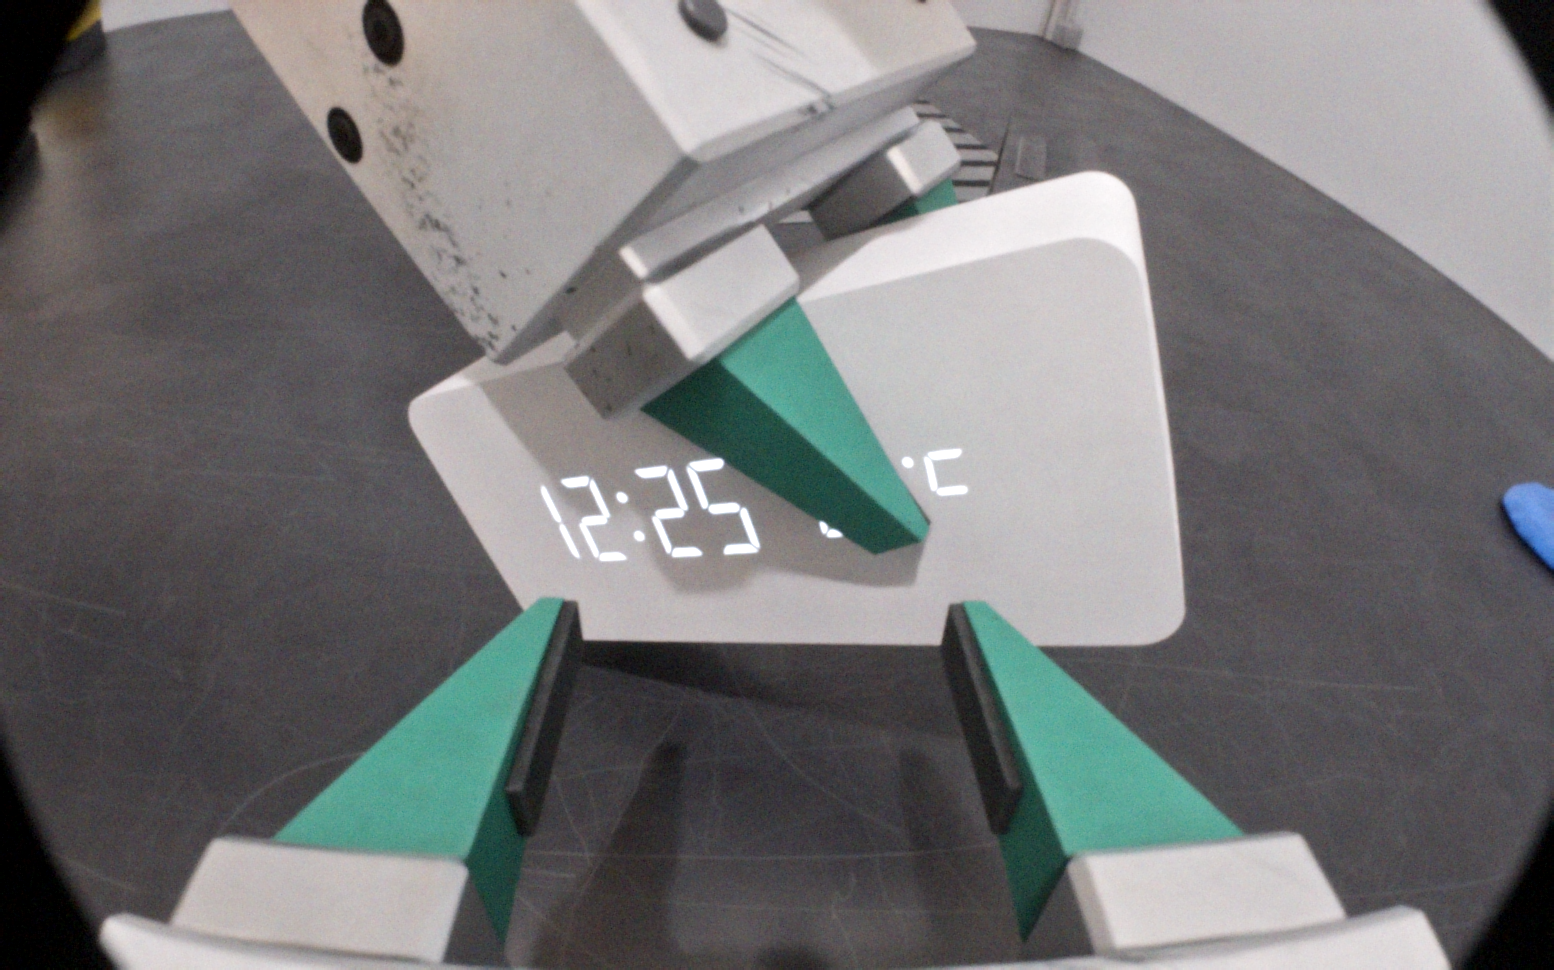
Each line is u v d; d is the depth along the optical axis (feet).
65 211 1.126
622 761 0.609
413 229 0.335
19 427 0.761
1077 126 2.124
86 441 0.765
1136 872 0.214
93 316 0.927
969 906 0.559
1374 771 0.684
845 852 0.580
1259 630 0.804
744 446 0.347
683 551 0.489
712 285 0.299
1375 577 0.893
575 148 0.261
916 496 0.395
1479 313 1.647
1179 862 0.217
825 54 0.315
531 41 0.244
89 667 0.580
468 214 0.310
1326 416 1.158
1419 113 1.765
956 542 0.401
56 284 0.970
